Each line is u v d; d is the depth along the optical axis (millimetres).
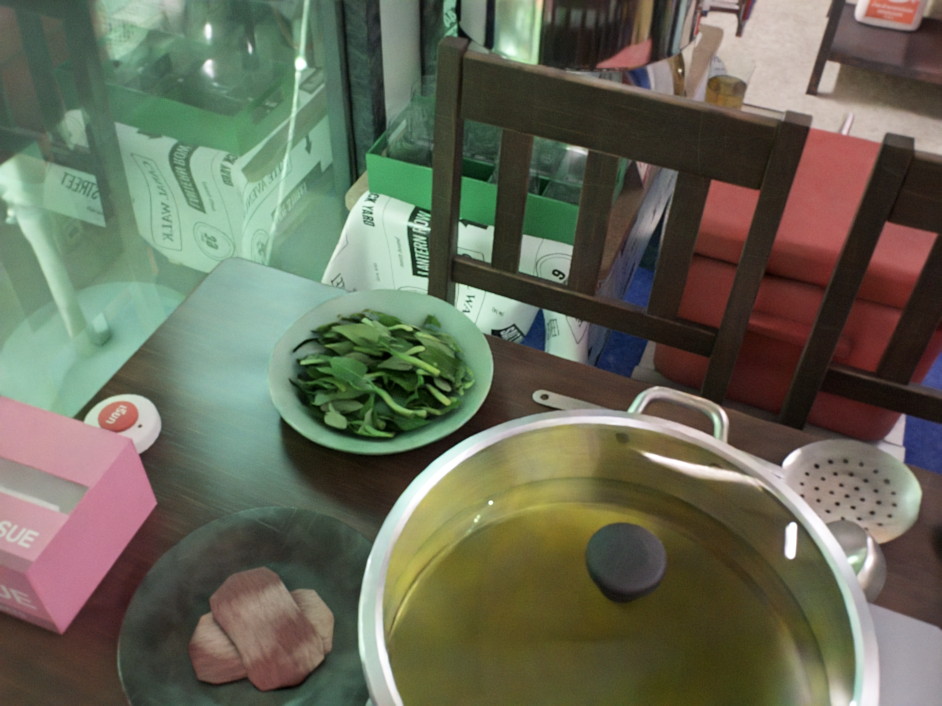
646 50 1362
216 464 791
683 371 1337
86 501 666
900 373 1069
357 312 888
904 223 959
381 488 776
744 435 821
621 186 1374
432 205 1176
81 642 677
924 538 749
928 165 916
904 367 1062
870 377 1086
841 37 2623
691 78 1618
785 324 1188
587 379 865
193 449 802
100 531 694
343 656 665
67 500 685
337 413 799
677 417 835
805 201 1181
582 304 1185
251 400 842
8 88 842
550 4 1304
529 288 1204
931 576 724
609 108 1013
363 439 787
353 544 717
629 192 1382
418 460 797
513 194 1132
